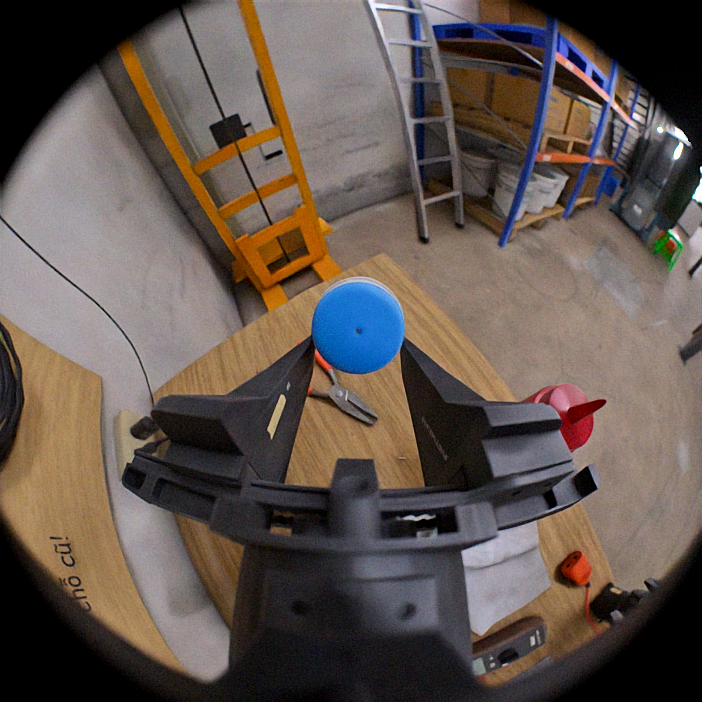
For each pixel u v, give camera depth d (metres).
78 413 0.178
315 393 0.324
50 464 0.100
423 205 1.319
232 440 0.054
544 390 0.138
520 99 0.607
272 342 0.381
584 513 0.194
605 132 1.530
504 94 0.654
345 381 0.336
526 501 0.057
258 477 0.068
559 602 0.138
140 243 0.528
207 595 0.208
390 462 0.282
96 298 0.293
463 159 1.355
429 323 0.357
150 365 0.424
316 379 0.343
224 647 0.141
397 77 0.663
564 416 0.114
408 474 0.272
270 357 0.370
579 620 0.101
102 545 0.113
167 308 0.602
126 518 0.183
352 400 0.312
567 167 1.373
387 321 0.090
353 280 0.113
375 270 0.418
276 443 0.084
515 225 1.377
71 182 0.181
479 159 1.243
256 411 0.067
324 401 0.327
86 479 0.146
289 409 0.094
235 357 0.380
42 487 0.074
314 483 0.281
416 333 0.353
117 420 0.251
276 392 0.081
